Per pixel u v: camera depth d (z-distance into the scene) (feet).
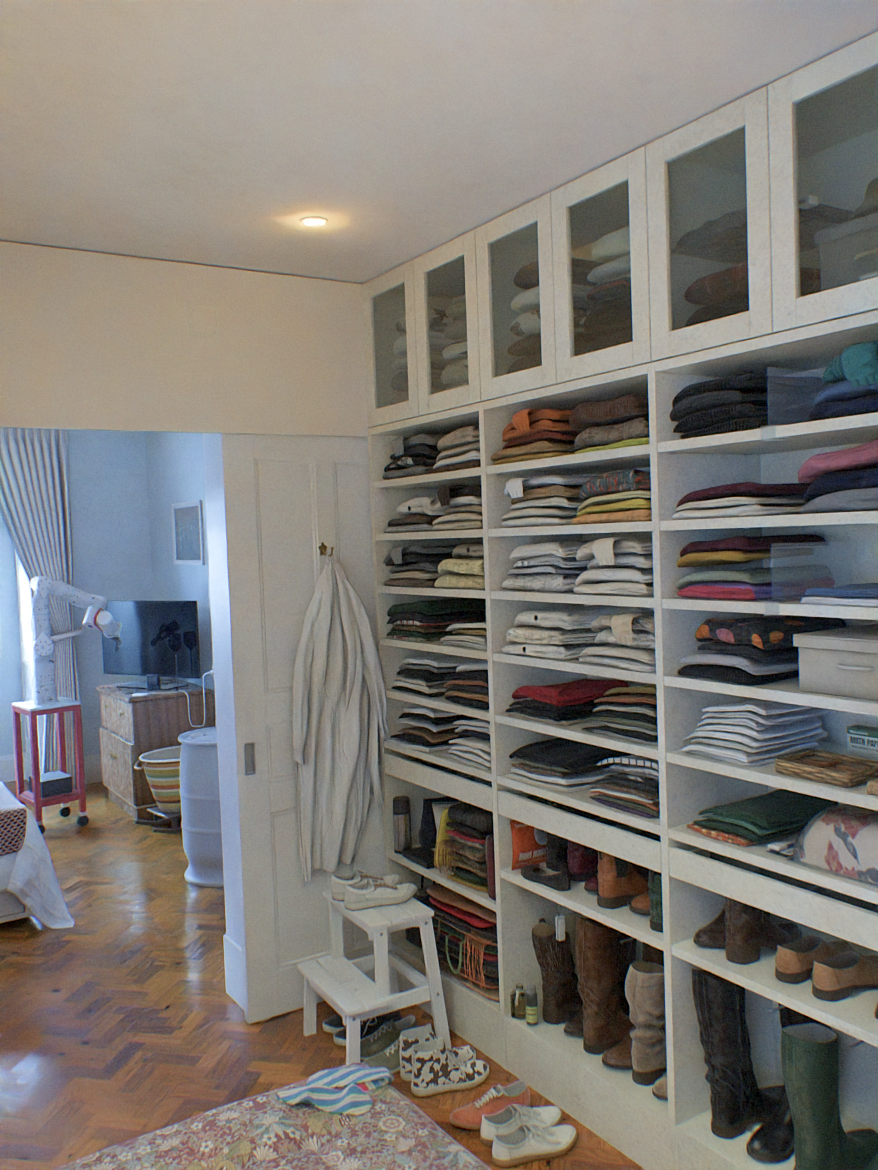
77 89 6.978
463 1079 10.439
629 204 8.494
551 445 9.648
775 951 8.375
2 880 15.095
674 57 6.833
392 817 12.787
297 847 12.305
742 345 7.573
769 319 7.353
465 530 10.874
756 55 6.848
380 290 12.112
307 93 7.174
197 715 21.762
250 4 5.963
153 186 8.906
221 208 9.555
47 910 15.310
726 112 7.578
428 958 11.075
